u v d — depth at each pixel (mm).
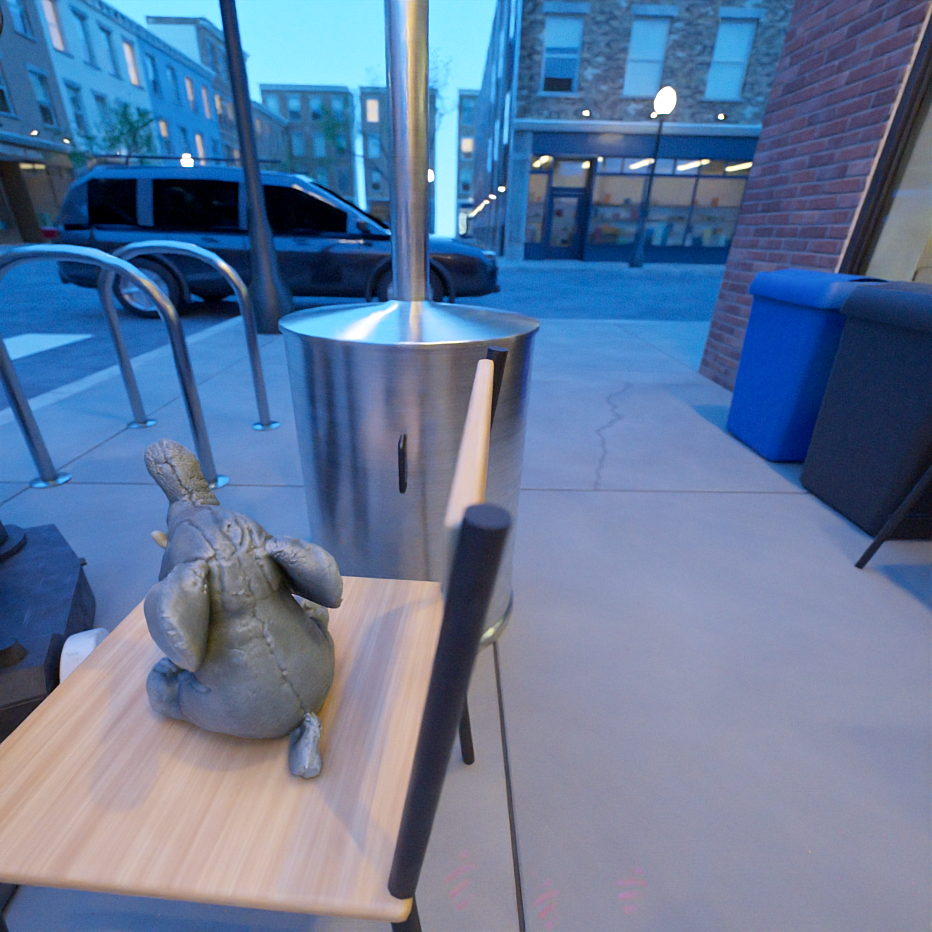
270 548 456
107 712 498
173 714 475
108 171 5224
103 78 24035
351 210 5326
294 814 415
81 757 456
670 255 16610
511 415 914
